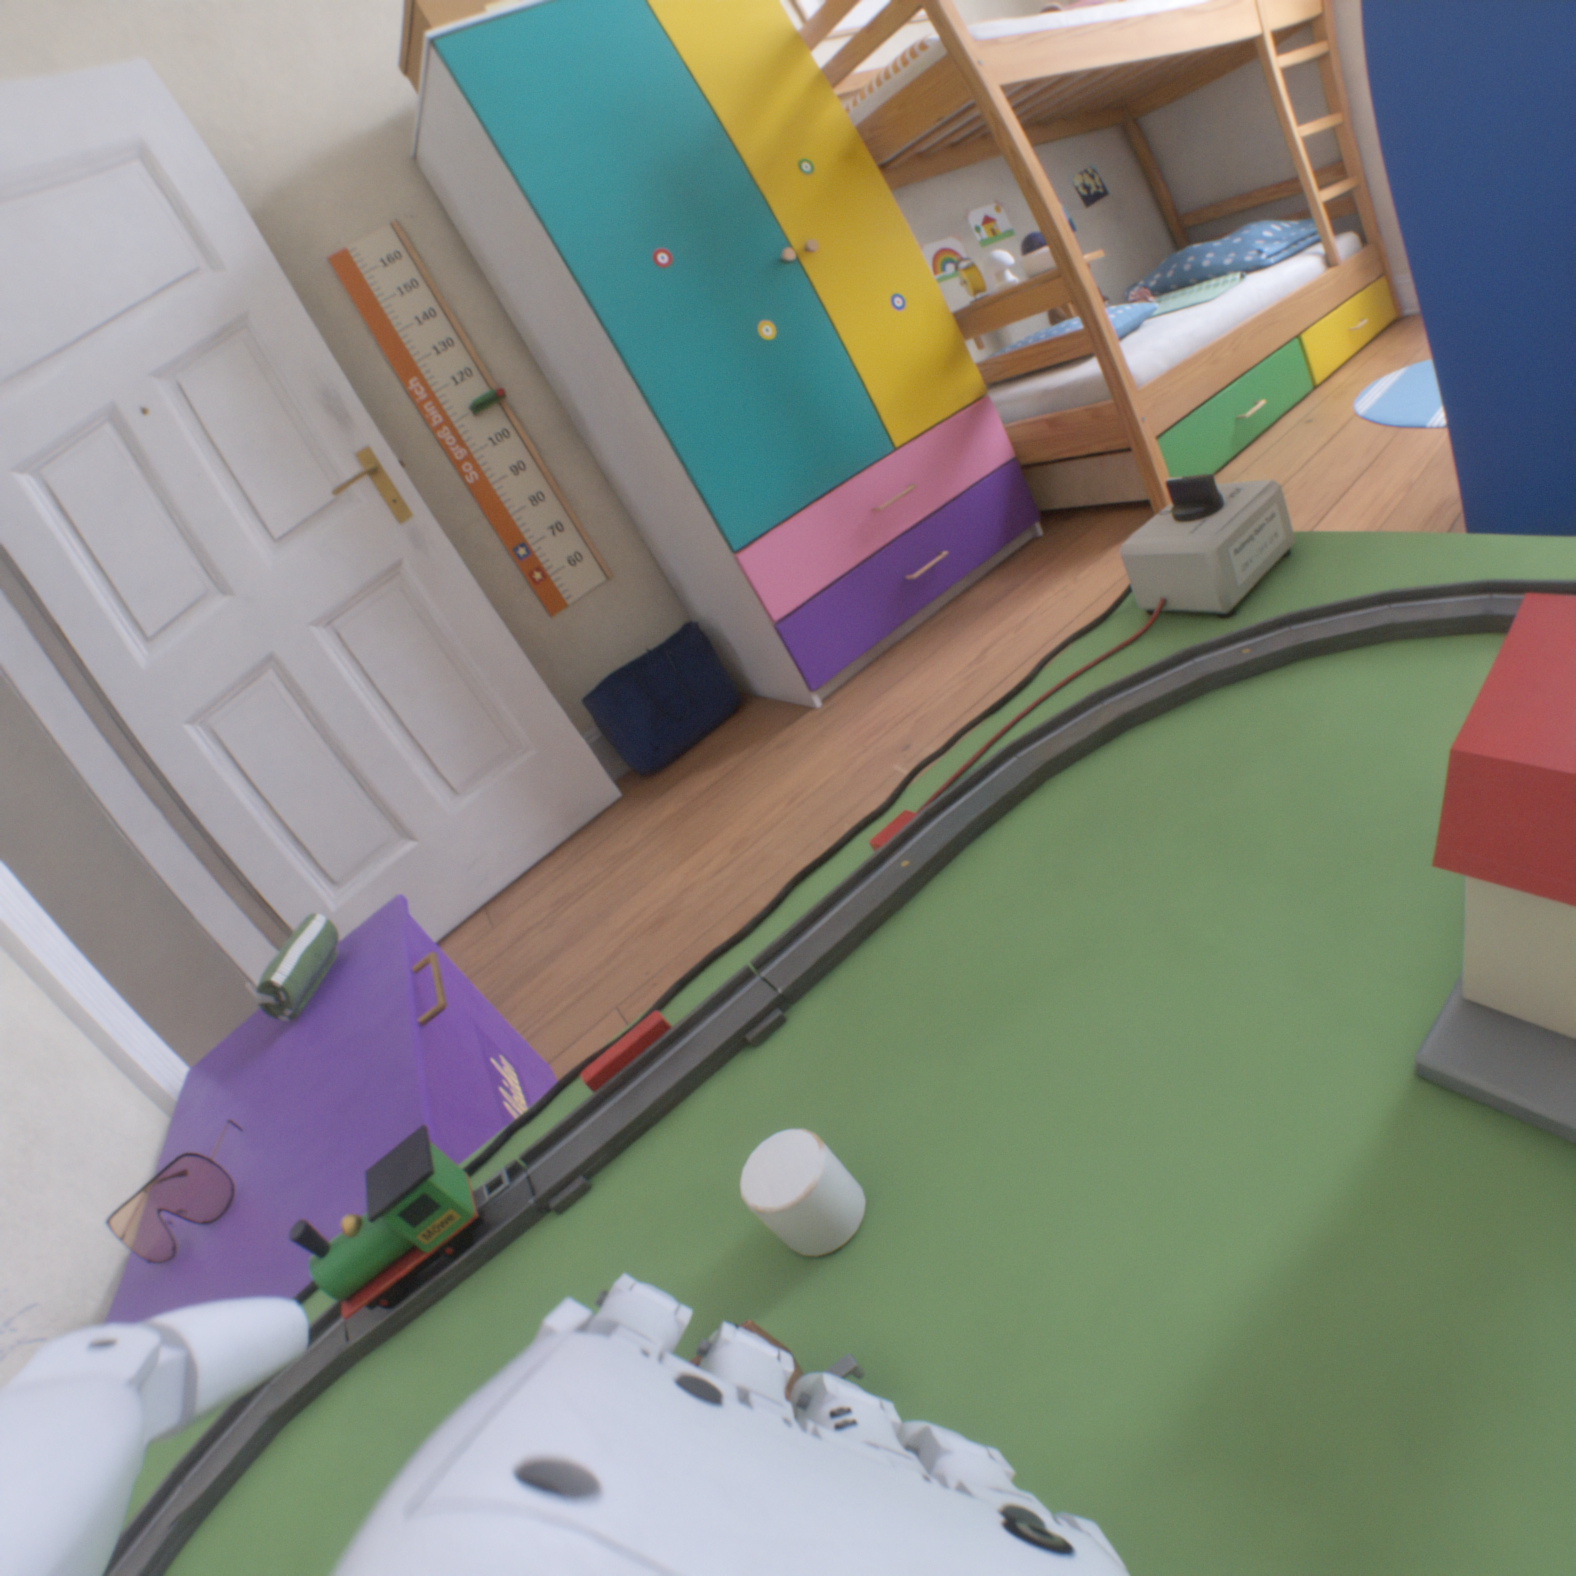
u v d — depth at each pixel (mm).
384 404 1922
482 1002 1185
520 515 2151
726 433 1807
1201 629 556
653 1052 463
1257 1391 188
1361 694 410
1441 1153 211
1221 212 2854
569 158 1493
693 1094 432
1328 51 2089
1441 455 1509
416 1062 695
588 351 1767
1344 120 2186
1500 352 943
